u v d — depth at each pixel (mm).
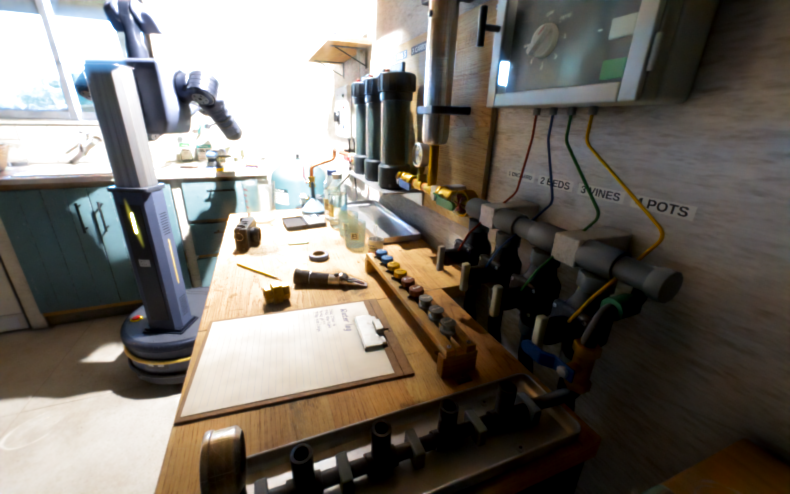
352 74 1636
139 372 1426
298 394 444
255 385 457
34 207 1653
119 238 1830
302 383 462
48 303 1815
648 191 432
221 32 2149
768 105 323
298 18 2276
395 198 1274
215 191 1882
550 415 419
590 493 569
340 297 694
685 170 392
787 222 319
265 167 2072
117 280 1897
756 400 354
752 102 333
